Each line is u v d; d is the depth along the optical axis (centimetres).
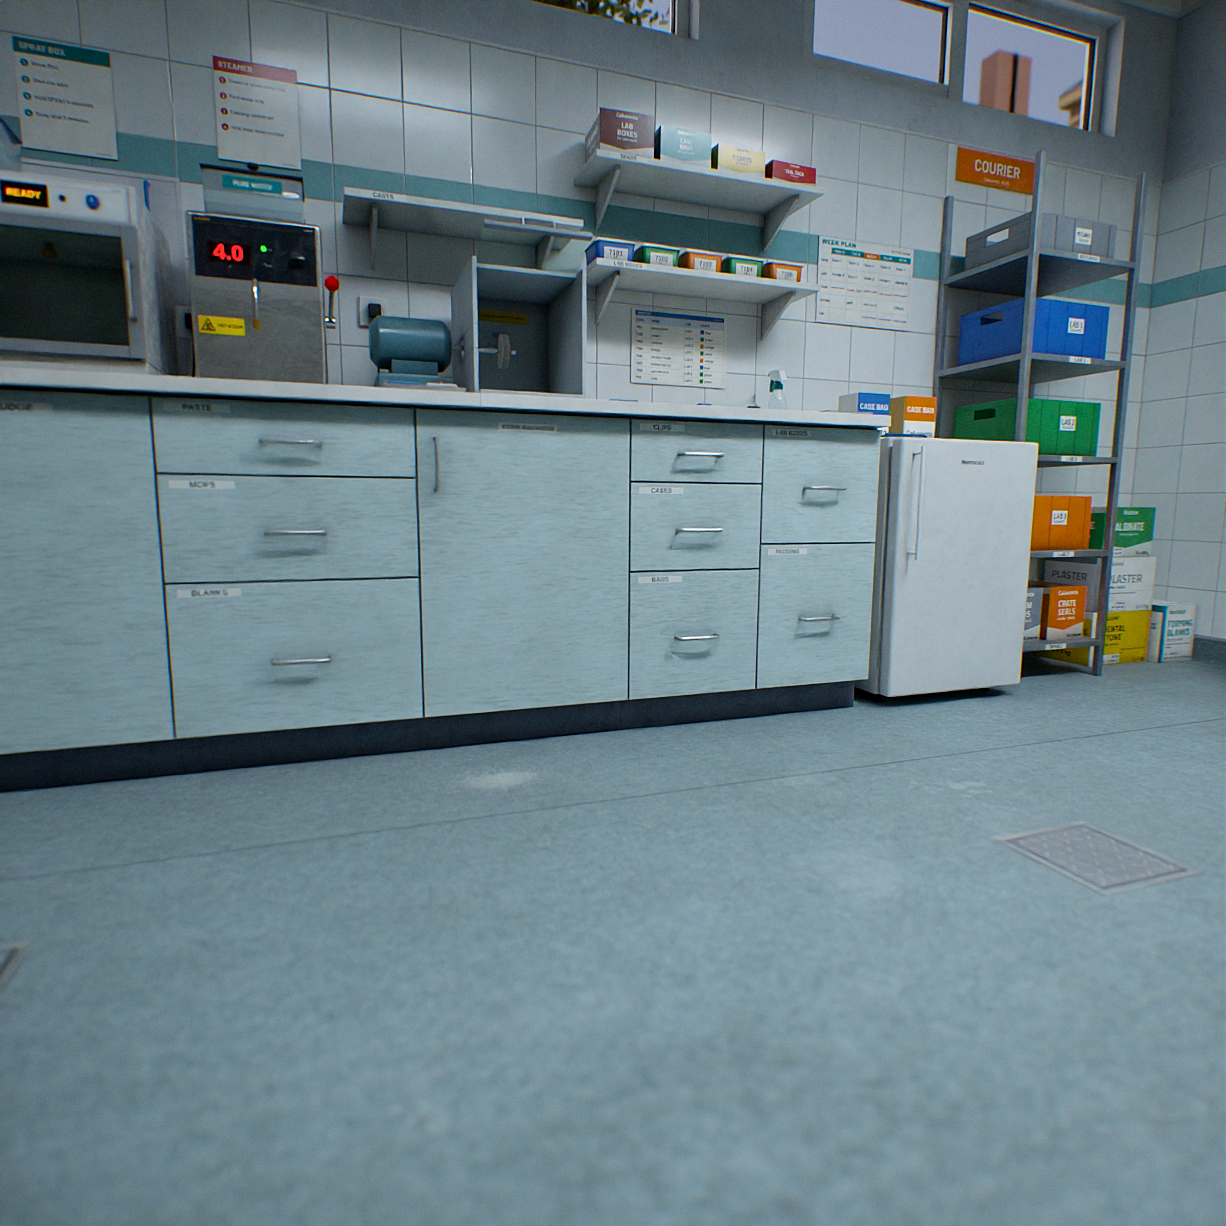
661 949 112.7
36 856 140.8
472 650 196.9
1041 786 179.2
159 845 145.6
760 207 263.8
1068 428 283.1
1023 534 254.9
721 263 254.4
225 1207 71.1
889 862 140.6
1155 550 341.7
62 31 198.0
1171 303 331.0
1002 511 250.5
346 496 181.8
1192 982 105.6
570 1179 74.2
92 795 170.0
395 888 129.9
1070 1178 74.7
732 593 220.7
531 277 211.1
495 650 199.0
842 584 233.3
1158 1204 72.0
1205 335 318.6
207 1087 85.6
